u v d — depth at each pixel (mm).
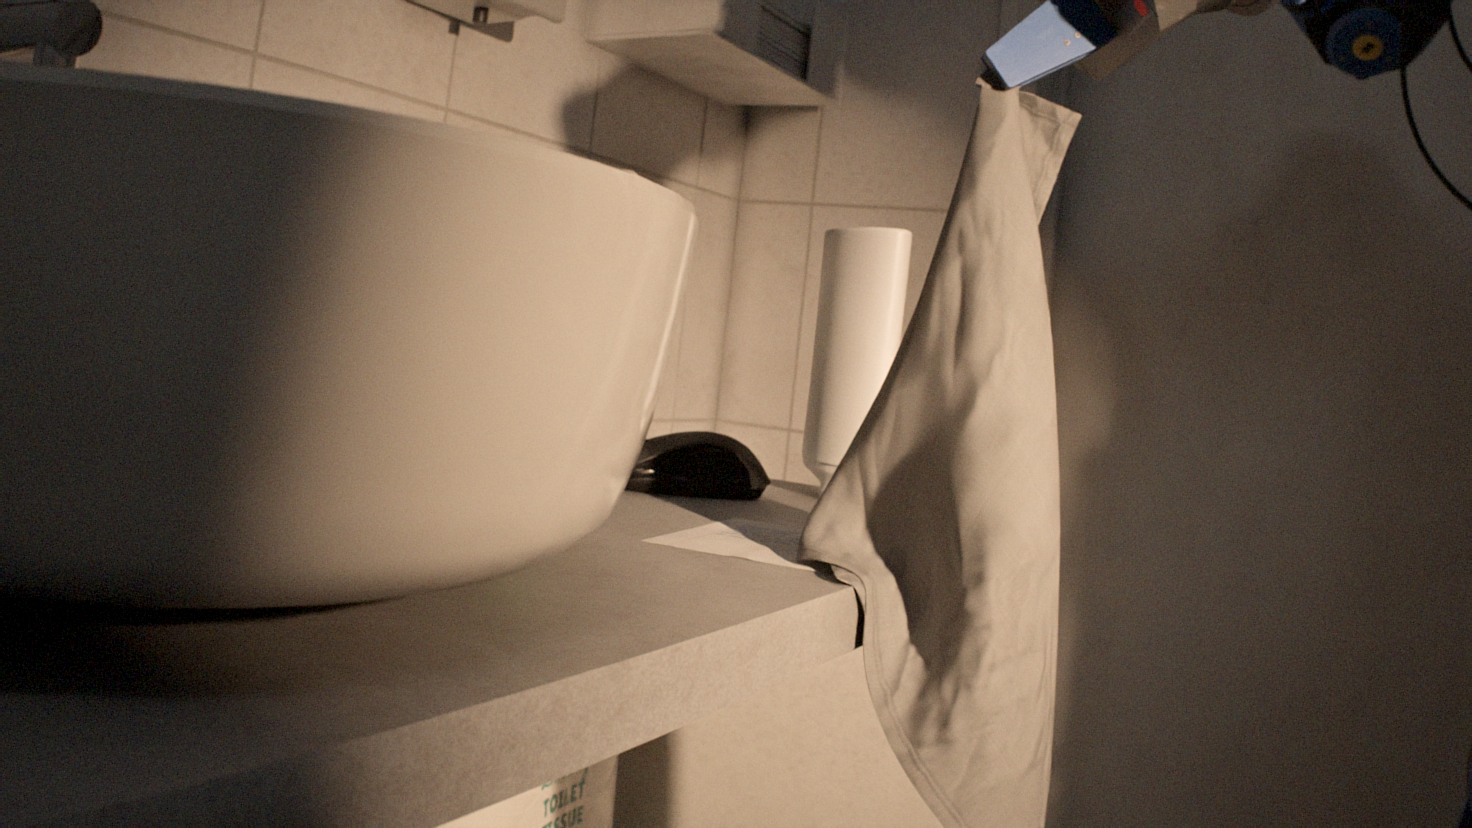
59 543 235
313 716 264
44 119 212
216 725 246
